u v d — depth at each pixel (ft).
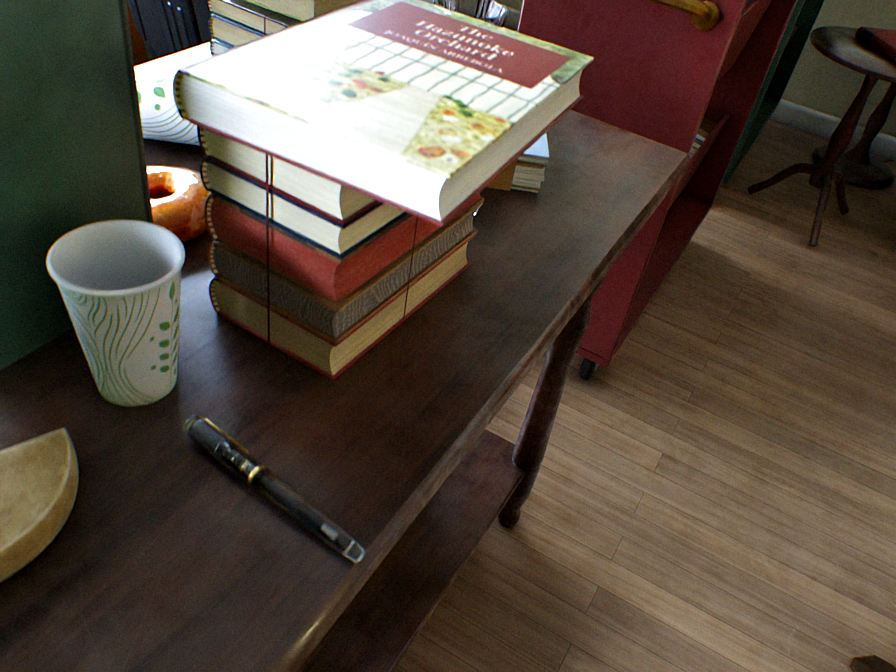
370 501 1.644
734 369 6.212
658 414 5.668
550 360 3.816
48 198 1.674
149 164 2.529
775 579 4.704
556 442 5.293
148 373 1.685
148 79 2.538
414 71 1.709
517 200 2.724
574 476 5.084
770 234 8.029
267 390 1.843
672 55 4.116
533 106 1.664
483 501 4.081
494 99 1.660
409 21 1.950
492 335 2.131
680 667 4.166
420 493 1.695
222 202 1.781
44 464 1.475
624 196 2.870
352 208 1.636
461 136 1.499
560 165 2.982
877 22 9.416
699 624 4.385
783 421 5.823
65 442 1.520
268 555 1.509
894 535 5.125
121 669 1.303
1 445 1.608
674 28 4.041
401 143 1.438
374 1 2.025
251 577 1.468
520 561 4.520
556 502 4.895
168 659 1.328
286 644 1.380
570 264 2.464
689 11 3.789
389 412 1.850
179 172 2.284
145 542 1.490
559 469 5.111
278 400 1.824
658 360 6.149
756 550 4.851
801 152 9.809
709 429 5.630
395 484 1.689
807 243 8.005
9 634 1.318
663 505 5.013
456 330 2.124
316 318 1.827
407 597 3.588
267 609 1.424
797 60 9.591
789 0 6.185
